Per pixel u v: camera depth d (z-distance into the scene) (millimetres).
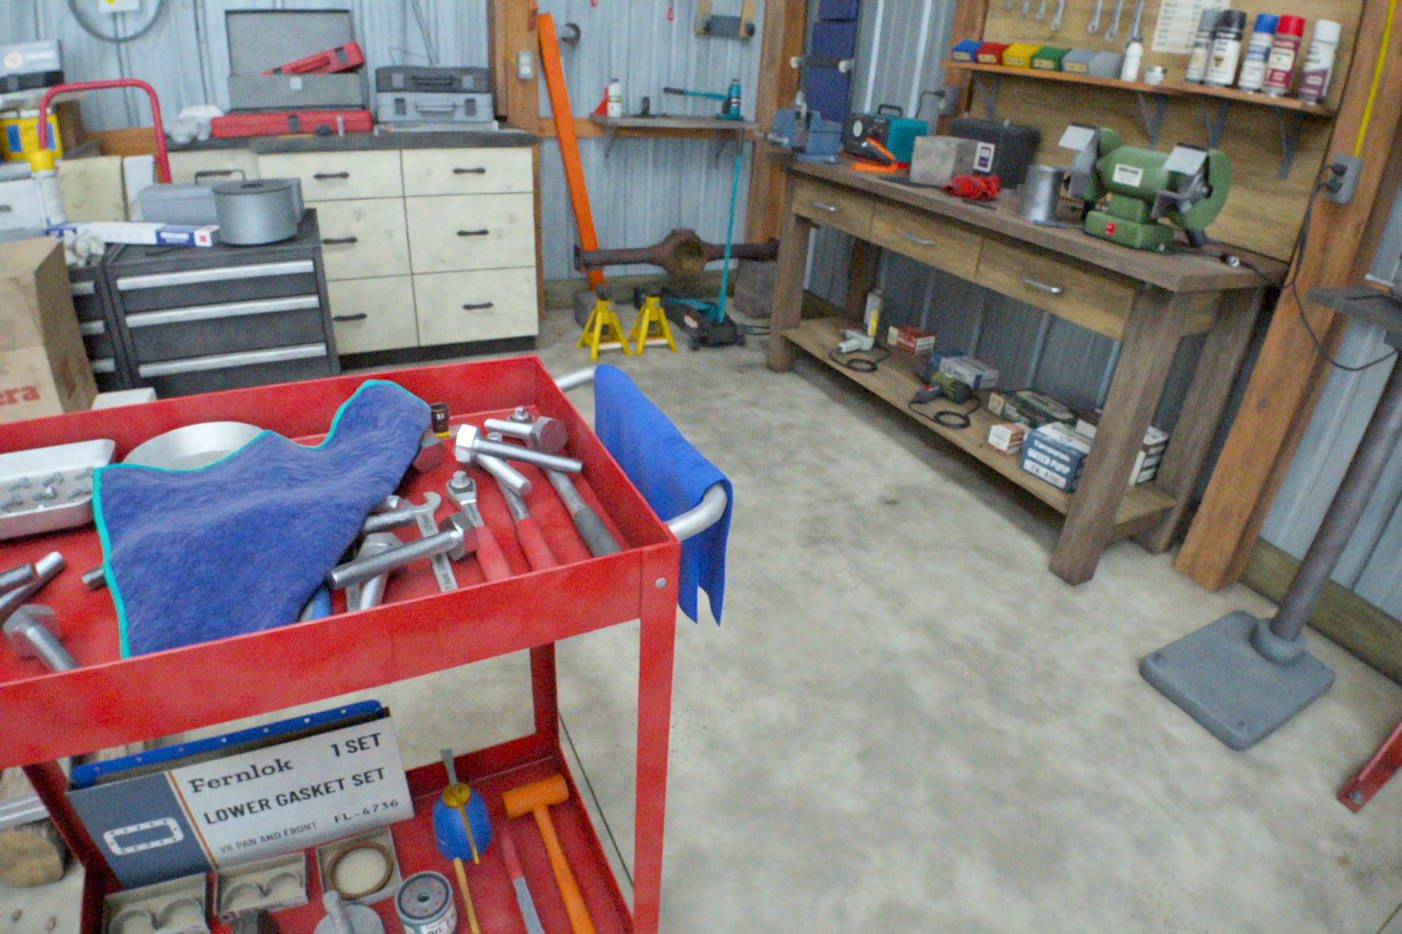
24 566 562
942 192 2315
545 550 683
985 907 1237
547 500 800
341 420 834
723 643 1782
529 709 1565
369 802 1134
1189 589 2090
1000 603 1987
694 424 2805
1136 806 1430
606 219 3818
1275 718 1590
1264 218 1894
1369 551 1836
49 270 1372
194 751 976
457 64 3107
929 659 1782
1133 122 2183
